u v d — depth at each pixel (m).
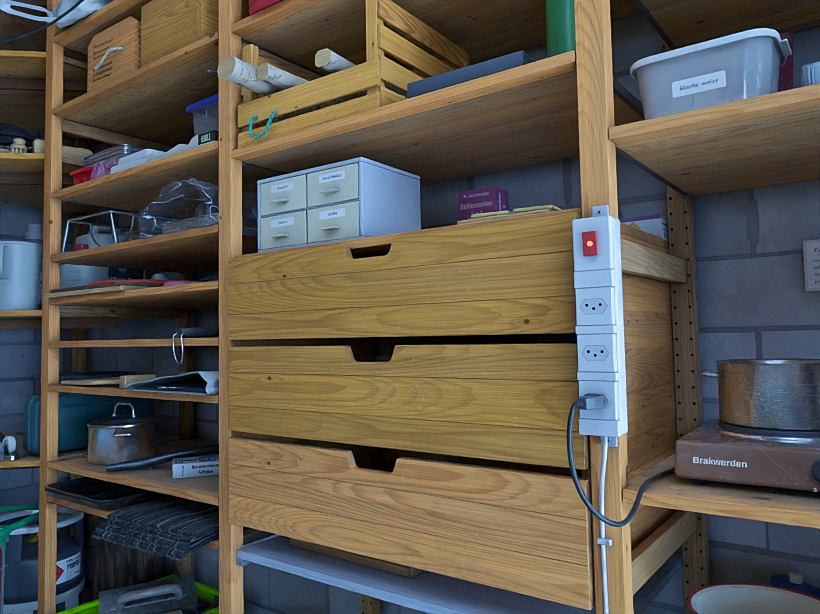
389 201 1.316
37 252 2.025
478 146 1.384
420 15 1.395
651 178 1.400
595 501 0.918
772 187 1.262
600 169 0.932
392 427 1.126
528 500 0.968
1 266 1.920
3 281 1.958
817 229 1.214
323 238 1.301
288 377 1.286
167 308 2.253
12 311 1.937
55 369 1.928
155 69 1.645
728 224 1.306
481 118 1.206
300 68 1.646
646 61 0.934
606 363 0.873
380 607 1.769
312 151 1.398
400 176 1.352
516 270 0.995
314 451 1.236
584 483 0.918
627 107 1.162
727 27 1.204
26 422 1.992
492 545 1.002
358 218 1.250
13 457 1.939
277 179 1.386
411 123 1.227
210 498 1.435
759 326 1.267
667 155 1.015
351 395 1.186
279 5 1.360
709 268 1.324
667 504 0.860
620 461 0.901
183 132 2.146
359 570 1.256
